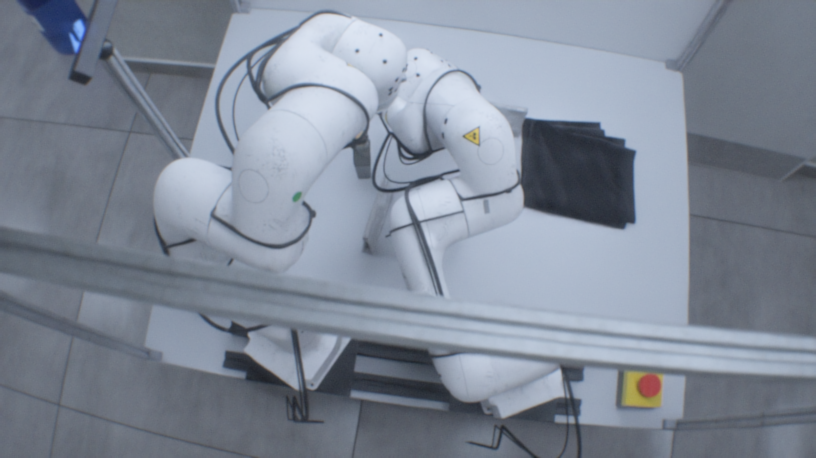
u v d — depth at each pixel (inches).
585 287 43.23
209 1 64.24
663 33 45.75
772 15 47.62
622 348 9.79
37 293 70.97
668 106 47.98
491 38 49.57
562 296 43.01
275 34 49.46
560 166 45.37
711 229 74.98
